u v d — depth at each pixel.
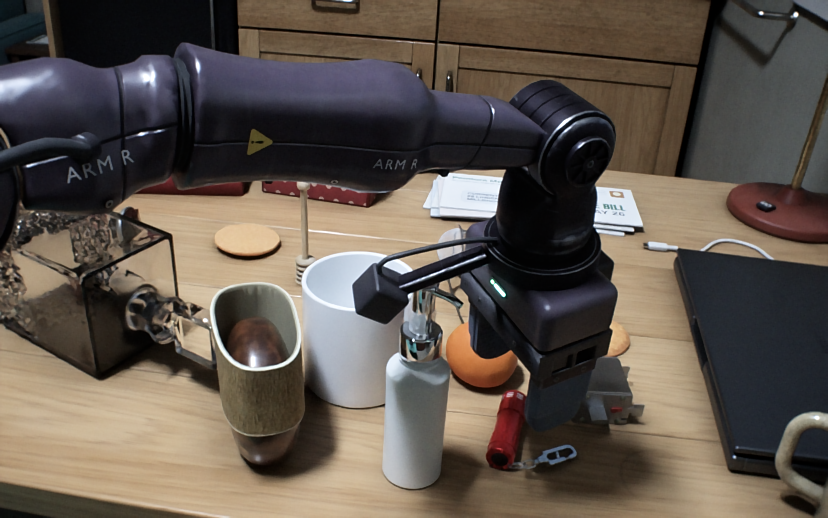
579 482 0.546
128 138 0.283
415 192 0.980
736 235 0.918
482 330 0.530
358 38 1.911
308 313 0.585
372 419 0.596
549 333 0.431
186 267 0.786
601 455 0.571
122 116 0.280
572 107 0.389
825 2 1.149
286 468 0.544
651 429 0.600
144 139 0.286
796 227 0.907
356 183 0.345
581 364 0.466
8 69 0.264
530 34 1.850
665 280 0.812
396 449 0.519
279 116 0.309
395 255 0.434
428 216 0.920
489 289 0.476
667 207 0.980
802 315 0.712
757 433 0.561
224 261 0.801
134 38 2.018
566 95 0.400
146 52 2.032
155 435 0.566
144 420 0.579
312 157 0.326
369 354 0.580
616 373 0.614
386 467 0.536
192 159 0.298
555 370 0.461
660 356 0.688
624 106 1.907
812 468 0.545
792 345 0.667
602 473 0.555
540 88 0.406
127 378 0.623
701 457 0.573
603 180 1.048
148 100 0.284
